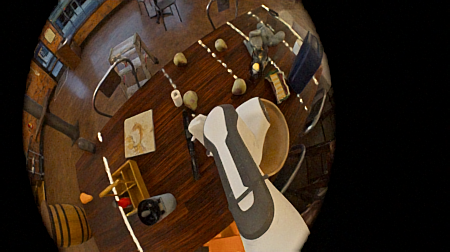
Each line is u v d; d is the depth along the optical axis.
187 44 2.075
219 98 0.674
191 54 0.809
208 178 0.575
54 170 2.252
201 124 0.433
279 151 0.444
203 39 0.829
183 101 0.720
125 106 0.819
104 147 0.774
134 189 0.635
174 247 0.505
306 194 0.606
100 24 3.878
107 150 0.760
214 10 2.267
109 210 0.637
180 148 0.650
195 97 0.646
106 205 0.651
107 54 2.741
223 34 0.806
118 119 0.804
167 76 0.799
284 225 0.088
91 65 2.885
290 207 0.103
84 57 3.324
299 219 0.085
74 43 3.133
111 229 0.596
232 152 0.191
